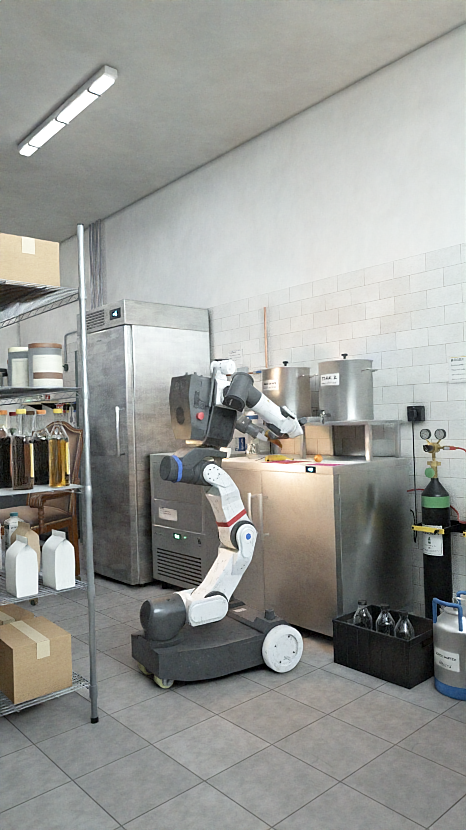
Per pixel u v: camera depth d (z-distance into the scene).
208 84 3.506
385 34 3.096
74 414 6.188
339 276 3.654
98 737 2.174
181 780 1.898
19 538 2.245
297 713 2.306
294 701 2.404
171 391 2.813
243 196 4.286
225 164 4.426
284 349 4.011
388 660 2.551
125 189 5.042
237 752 2.048
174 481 2.712
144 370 4.157
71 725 2.267
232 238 4.382
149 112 3.802
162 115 3.844
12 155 4.345
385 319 3.414
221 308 4.489
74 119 3.860
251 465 3.279
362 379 3.250
